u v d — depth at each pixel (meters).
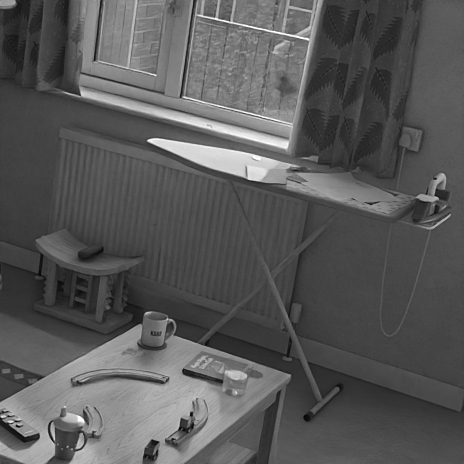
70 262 5.102
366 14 4.627
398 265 4.903
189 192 5.136
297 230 4.956
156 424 3.427
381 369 5.020
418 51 4.678
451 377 4.910
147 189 5.229
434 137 4.723
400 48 4.593
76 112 5.412
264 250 5.045
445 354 4.900
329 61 4.798
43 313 5.227
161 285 5.297
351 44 4.703
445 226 4.782
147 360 3.840
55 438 3.146
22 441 3.217
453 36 4.607
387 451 4.469
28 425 3.271
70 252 5.205
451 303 4.841
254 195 5.005
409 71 4.651
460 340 4.859
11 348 4.831
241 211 4.699
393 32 4.664
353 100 4.745
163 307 5.420
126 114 5.302
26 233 5.678
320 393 4.868
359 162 4.844
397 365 5.002
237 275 5.124
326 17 4.708
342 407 4.773
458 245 4.776
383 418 4.736
